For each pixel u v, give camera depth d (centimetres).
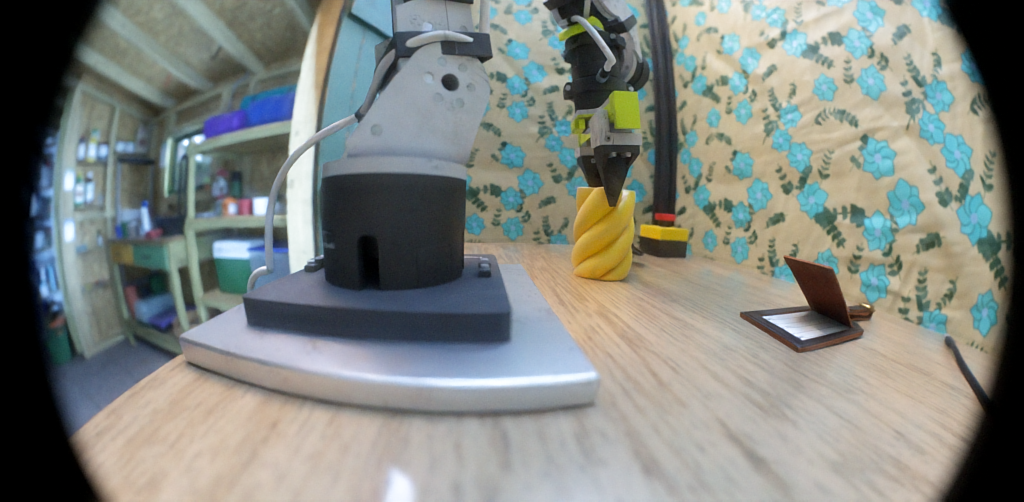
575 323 17.9
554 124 54.8
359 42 77.0
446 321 11.3
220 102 104.0
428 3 12.6
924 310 7.9
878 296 14.7
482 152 53.7
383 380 8.4
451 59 14.1
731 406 8.5
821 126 21.5
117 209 58.1
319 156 74.7
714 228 45.7
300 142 73.0
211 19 52.1
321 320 10.5
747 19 28.2
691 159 51.3
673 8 46.5
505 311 11.7
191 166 75.8
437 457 6.8
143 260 64.3
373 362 9.3
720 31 35.4
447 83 15.4
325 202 12.9
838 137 19.2
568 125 55.2
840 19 11.9
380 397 8.4
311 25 89.4
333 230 12.7
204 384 6.2
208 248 102.5
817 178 23.8
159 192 99.9
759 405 8.1
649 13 51.3
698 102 46.6
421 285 14.1
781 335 13.2
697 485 5.3
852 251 18.9
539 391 9.2
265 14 73.5
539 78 52.6
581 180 57.5
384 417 8.2
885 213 13.9
